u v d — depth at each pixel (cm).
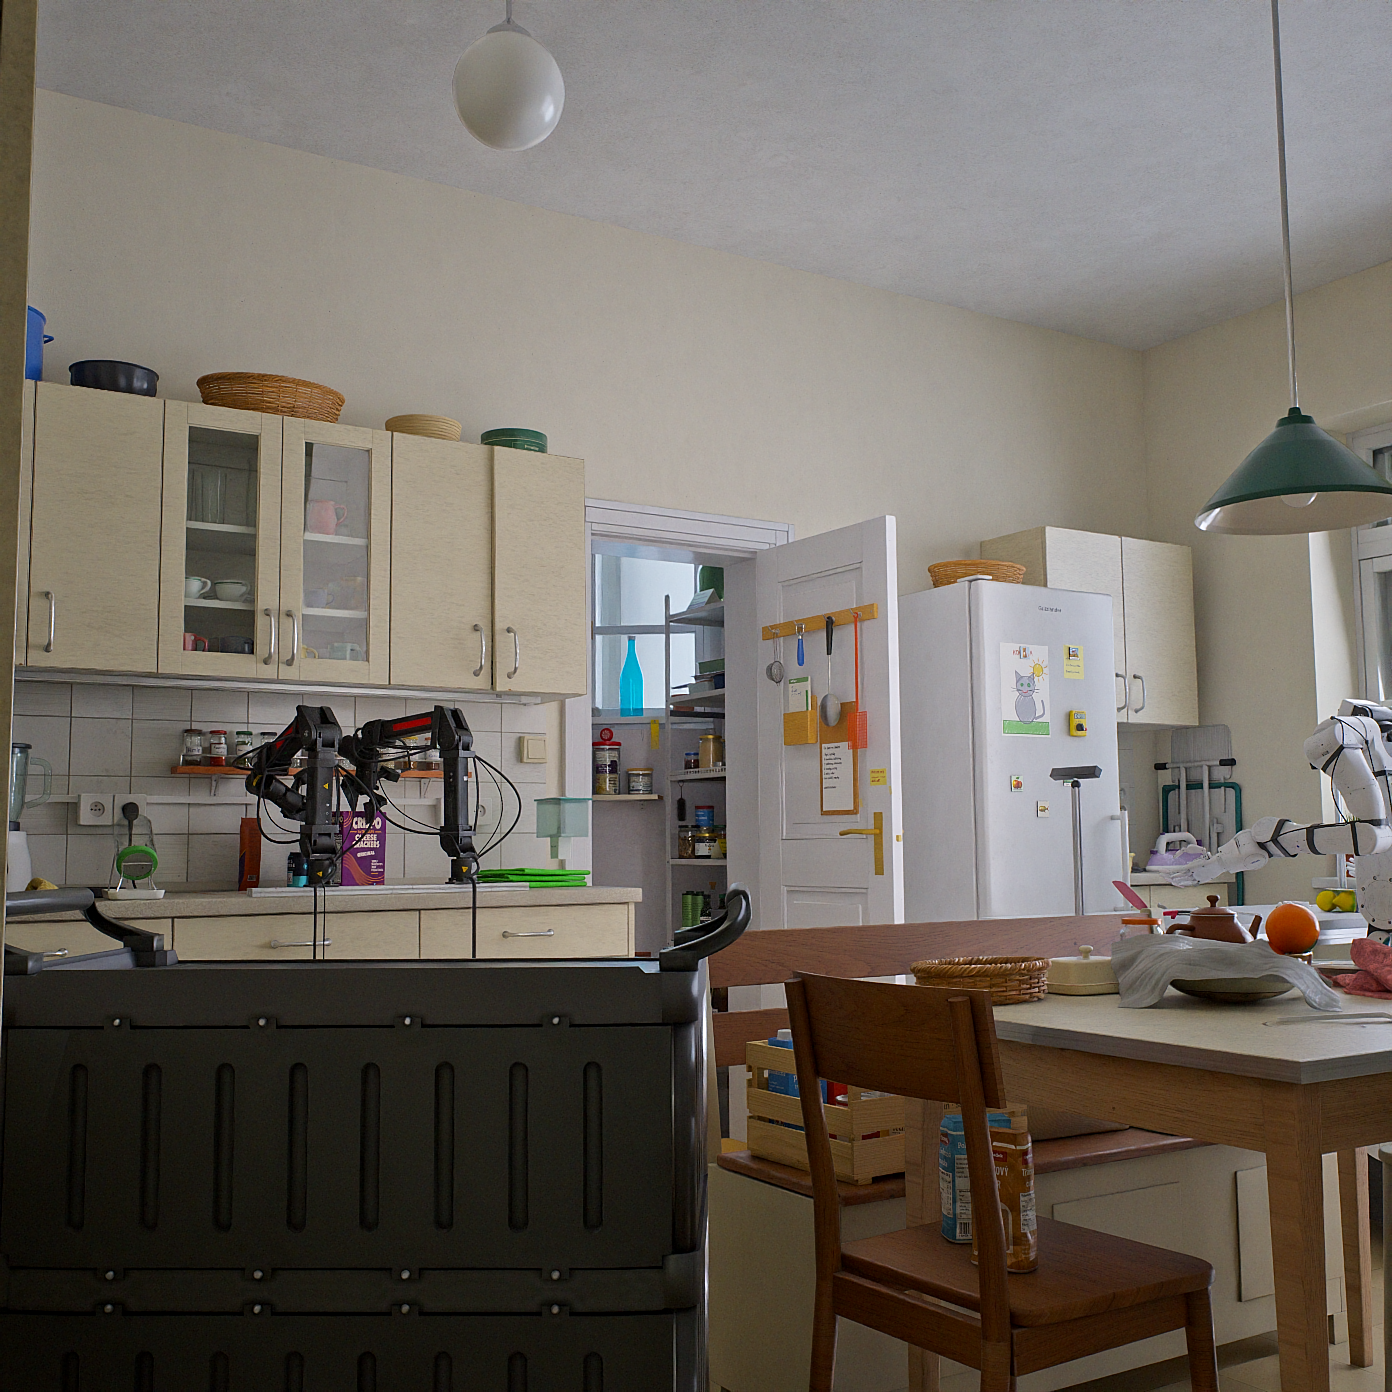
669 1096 180.1
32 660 355.0
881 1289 193.6
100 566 364.9
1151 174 457.1
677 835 591.7
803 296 530.5
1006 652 474.4
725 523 501.6
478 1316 177.5
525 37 324.9
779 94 406.4
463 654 413.2
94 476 366.0
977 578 473.4
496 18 368.0
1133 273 536.7
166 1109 181.0
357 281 442.6
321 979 182.3
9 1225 181.0
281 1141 180.2
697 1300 179.2
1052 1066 213.2
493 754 451.5
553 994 181.3
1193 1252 281.9
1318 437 240.4
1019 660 477.1
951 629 481.8
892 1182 245.3
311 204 437.1
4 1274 180.6
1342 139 435.3
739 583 523.1
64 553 360.8
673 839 591.7
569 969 181.5
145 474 372.5
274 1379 177.6
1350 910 451.7
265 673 383.9
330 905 361.2
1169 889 538.8
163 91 402.1
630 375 489.7
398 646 403.5
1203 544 590.4
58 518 360.8
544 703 456.3
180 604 374.2
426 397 451.0
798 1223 246.8
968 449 565.8
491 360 463.5
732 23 371.1
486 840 447.8
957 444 563.1
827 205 477.4
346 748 400.4
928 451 555.1
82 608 361.9
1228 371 583.8
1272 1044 187.4
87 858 388.6
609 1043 180.2
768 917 493.2
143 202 411.7
